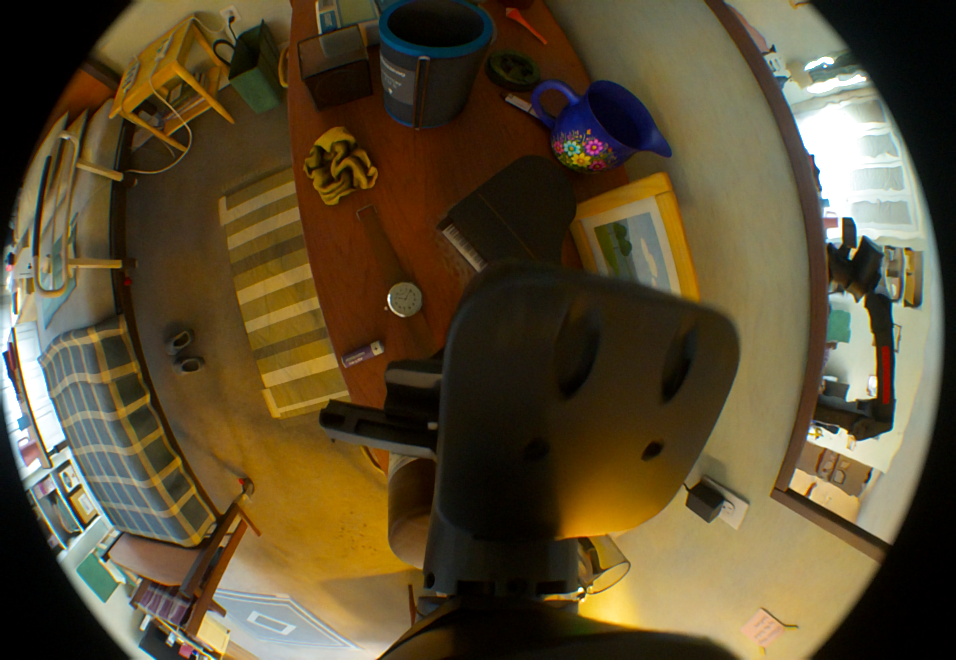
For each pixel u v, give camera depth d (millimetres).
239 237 955
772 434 218
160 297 874
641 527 558
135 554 348
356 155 266
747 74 113
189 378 969
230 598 1118
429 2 151
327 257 299
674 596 390
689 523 382
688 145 249
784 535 158
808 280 151
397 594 1390
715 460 327
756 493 233
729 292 272
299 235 1022
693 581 337
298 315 1068
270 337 1051
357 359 309
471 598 53
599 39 269
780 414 206
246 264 982
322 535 1223
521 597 56
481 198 245
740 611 177
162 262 853
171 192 803
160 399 924
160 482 514
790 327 187
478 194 244
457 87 223
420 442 121
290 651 1327
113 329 457
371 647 1473
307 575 1239
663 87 232
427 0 148
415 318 324
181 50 267
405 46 155
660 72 220
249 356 1042
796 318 176
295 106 254
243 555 1126
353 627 1386
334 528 1232
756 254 215
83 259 293
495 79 295
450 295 335
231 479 1073
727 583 241
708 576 297
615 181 359
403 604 1418
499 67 284
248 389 1057
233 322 1005
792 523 151
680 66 187
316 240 293
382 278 316
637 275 296
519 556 66
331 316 310
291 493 1158
